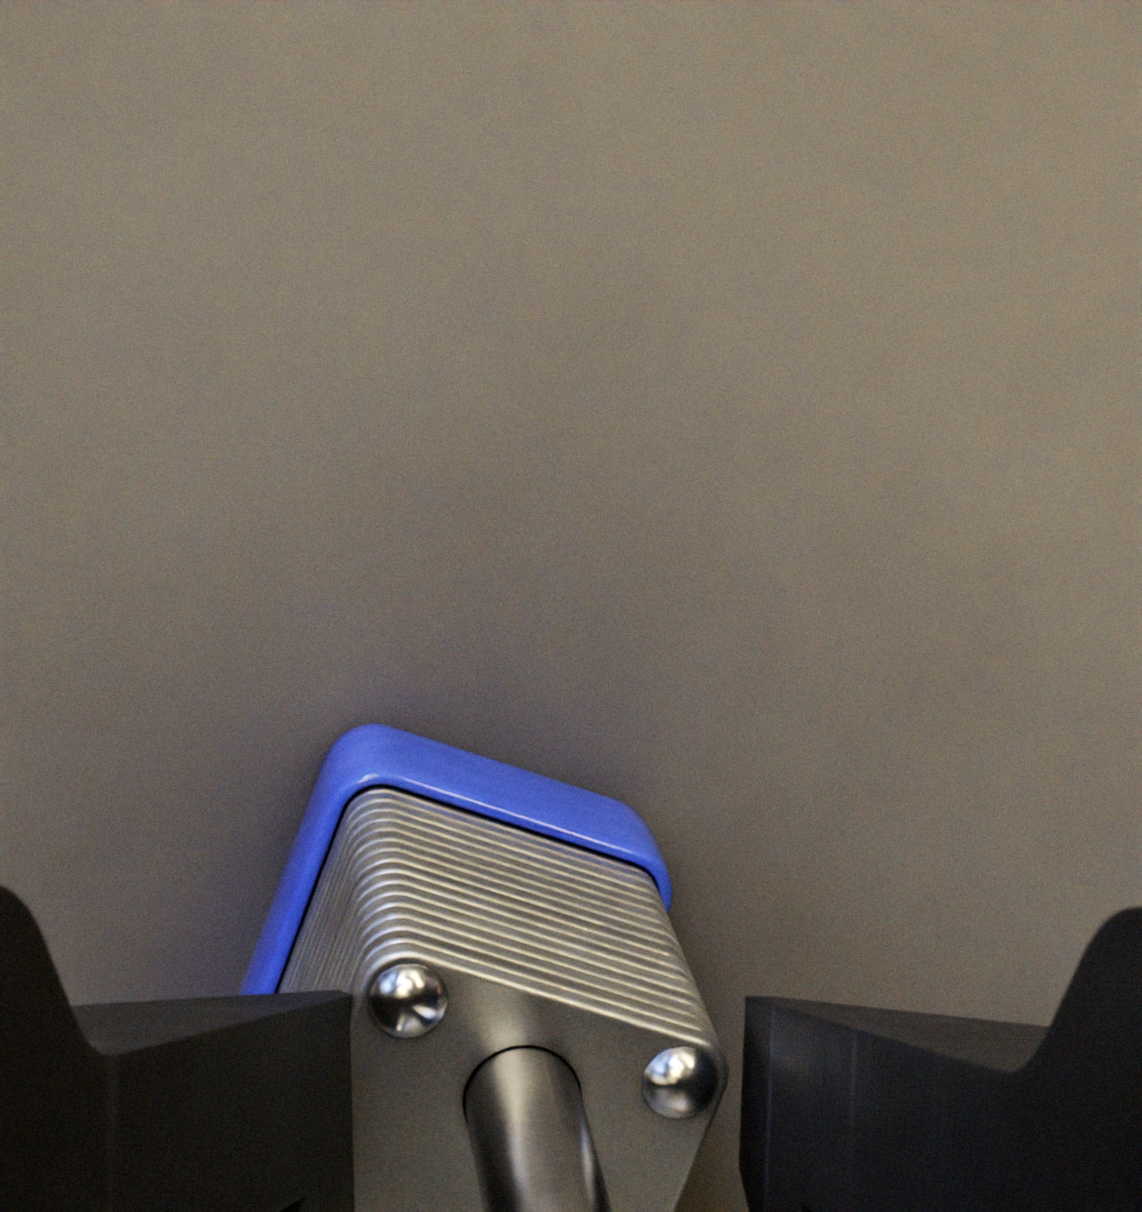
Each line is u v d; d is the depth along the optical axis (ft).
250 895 0.574
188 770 0.564
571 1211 0.403
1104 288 0.559
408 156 0.532
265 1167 0.386
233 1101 0.363
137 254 0.531
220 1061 0.355
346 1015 0.449
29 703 0.555
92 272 0.530
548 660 0.567
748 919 0.591
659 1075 0.460
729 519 0.563
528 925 0.485
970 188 0.549
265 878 0.573
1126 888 0.601
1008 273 0.555
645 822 0.569
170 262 0.532
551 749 0.573
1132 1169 0.254
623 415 0.553
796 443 0.560
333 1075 0.439
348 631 0.559
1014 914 0.599
